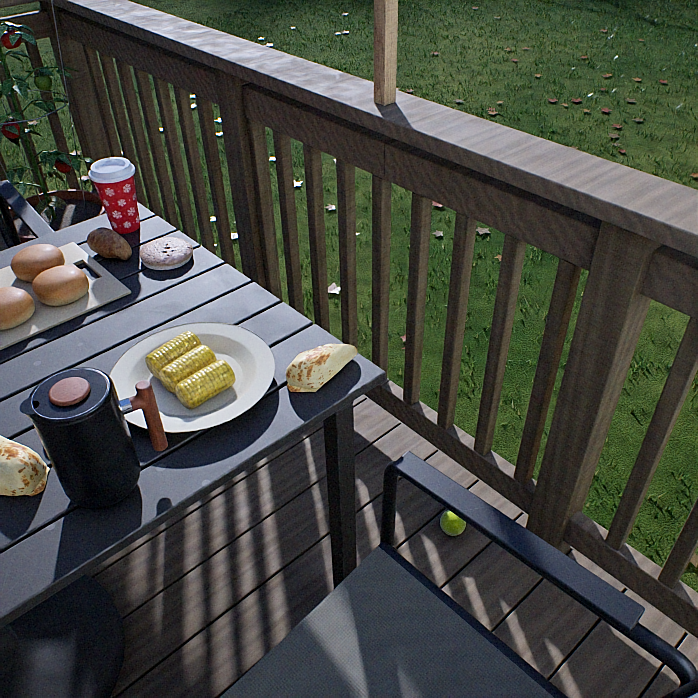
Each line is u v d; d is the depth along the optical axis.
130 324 1.233
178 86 1.999
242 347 1.146
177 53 1.822
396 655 1.057
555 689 1.019
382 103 1.387
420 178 1.406
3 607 0.803
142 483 0.945
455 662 1.050
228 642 1.508
